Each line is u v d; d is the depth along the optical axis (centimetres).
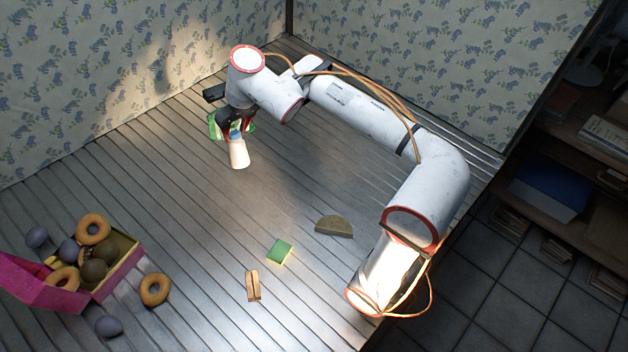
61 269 112.4
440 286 203.4
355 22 181.0
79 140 154.2
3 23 113.3
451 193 72.8
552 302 201.2
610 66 193.0
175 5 153.5
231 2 173.5
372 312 107.0
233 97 92.2
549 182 199.7
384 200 148.5
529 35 132.7
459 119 172.3
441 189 72.2
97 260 111.7
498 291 203.4
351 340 116.0
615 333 192.8
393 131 83.6
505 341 187.6
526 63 138.4
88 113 150.8
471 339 187.4
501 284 205.9
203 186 147.8
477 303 198.7
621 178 158.7
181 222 137.6
